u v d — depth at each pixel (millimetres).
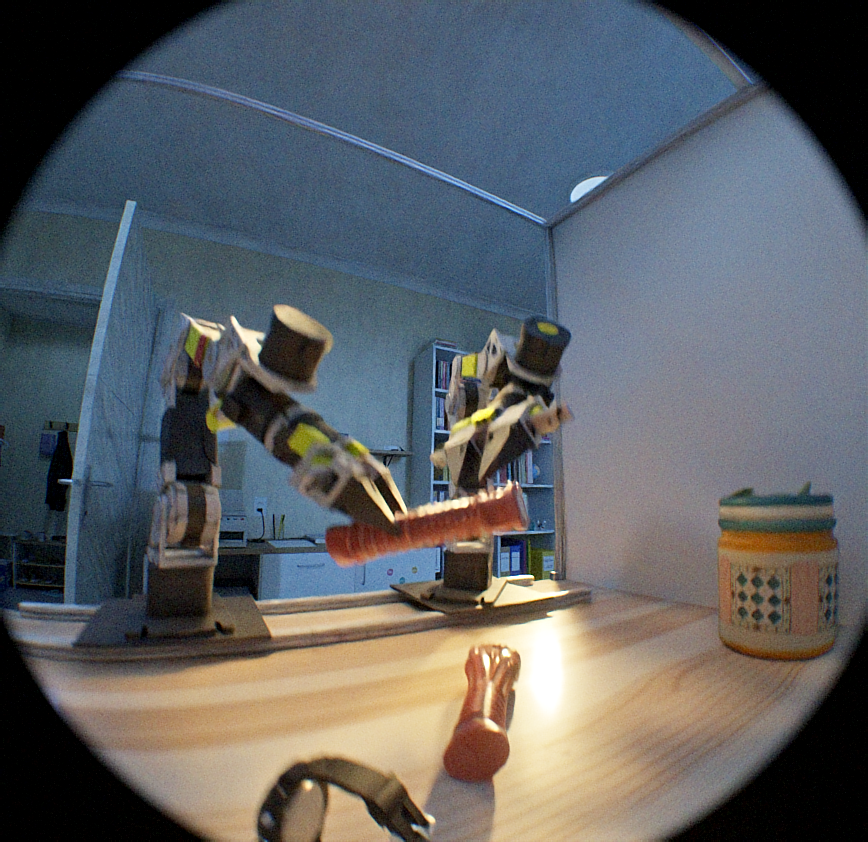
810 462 606
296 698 387
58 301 2168
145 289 1870
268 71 1483
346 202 2323
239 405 393
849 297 562
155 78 684
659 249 888
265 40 1341
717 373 759
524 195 2242
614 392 967
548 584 969
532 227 2526
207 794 229
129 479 2019
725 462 731
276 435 385
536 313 3717
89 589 1338
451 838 211
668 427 840
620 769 273
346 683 429
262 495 2487
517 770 281
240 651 494
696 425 788
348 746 309
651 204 911
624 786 252
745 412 707
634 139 1797
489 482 787
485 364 613
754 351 701
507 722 353
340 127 1794
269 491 2510
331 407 2771
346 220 2487
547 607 754
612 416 965
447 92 1612
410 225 2536
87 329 3985
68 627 497
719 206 768
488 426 482
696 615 670
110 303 1332
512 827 219
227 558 2324
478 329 3465
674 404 833
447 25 1317
